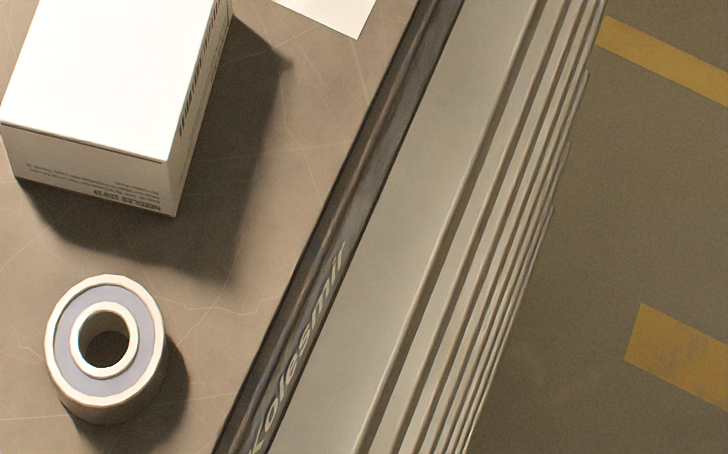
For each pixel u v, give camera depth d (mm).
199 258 417
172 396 394
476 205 602
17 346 400
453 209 486
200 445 388
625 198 1632
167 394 395
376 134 447
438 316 575
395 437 548
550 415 1491
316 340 458
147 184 410
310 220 425
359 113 445
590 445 1476
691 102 1706
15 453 383
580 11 786
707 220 1622
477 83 513
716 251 1601
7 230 419
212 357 401
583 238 1602
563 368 1520
